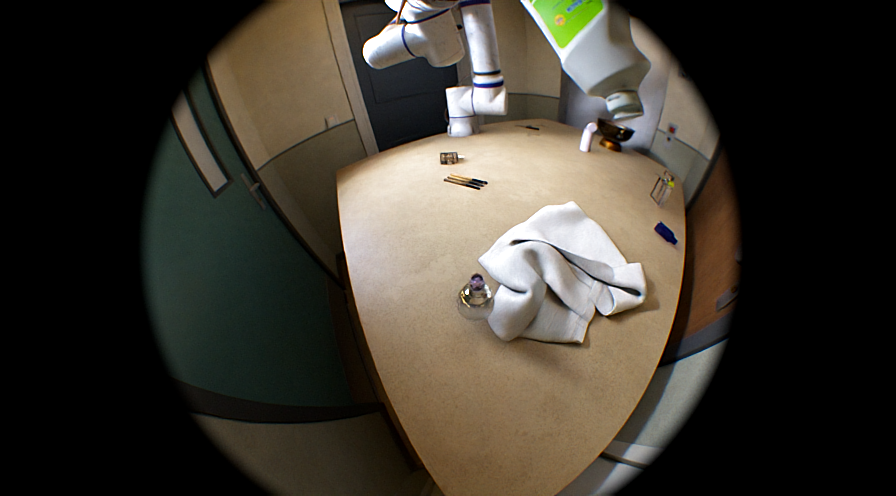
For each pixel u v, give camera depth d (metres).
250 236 0.487
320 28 0.445
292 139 0.826
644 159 0.639
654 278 0.214
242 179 0.494
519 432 0.136
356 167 0.814
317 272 1.031
